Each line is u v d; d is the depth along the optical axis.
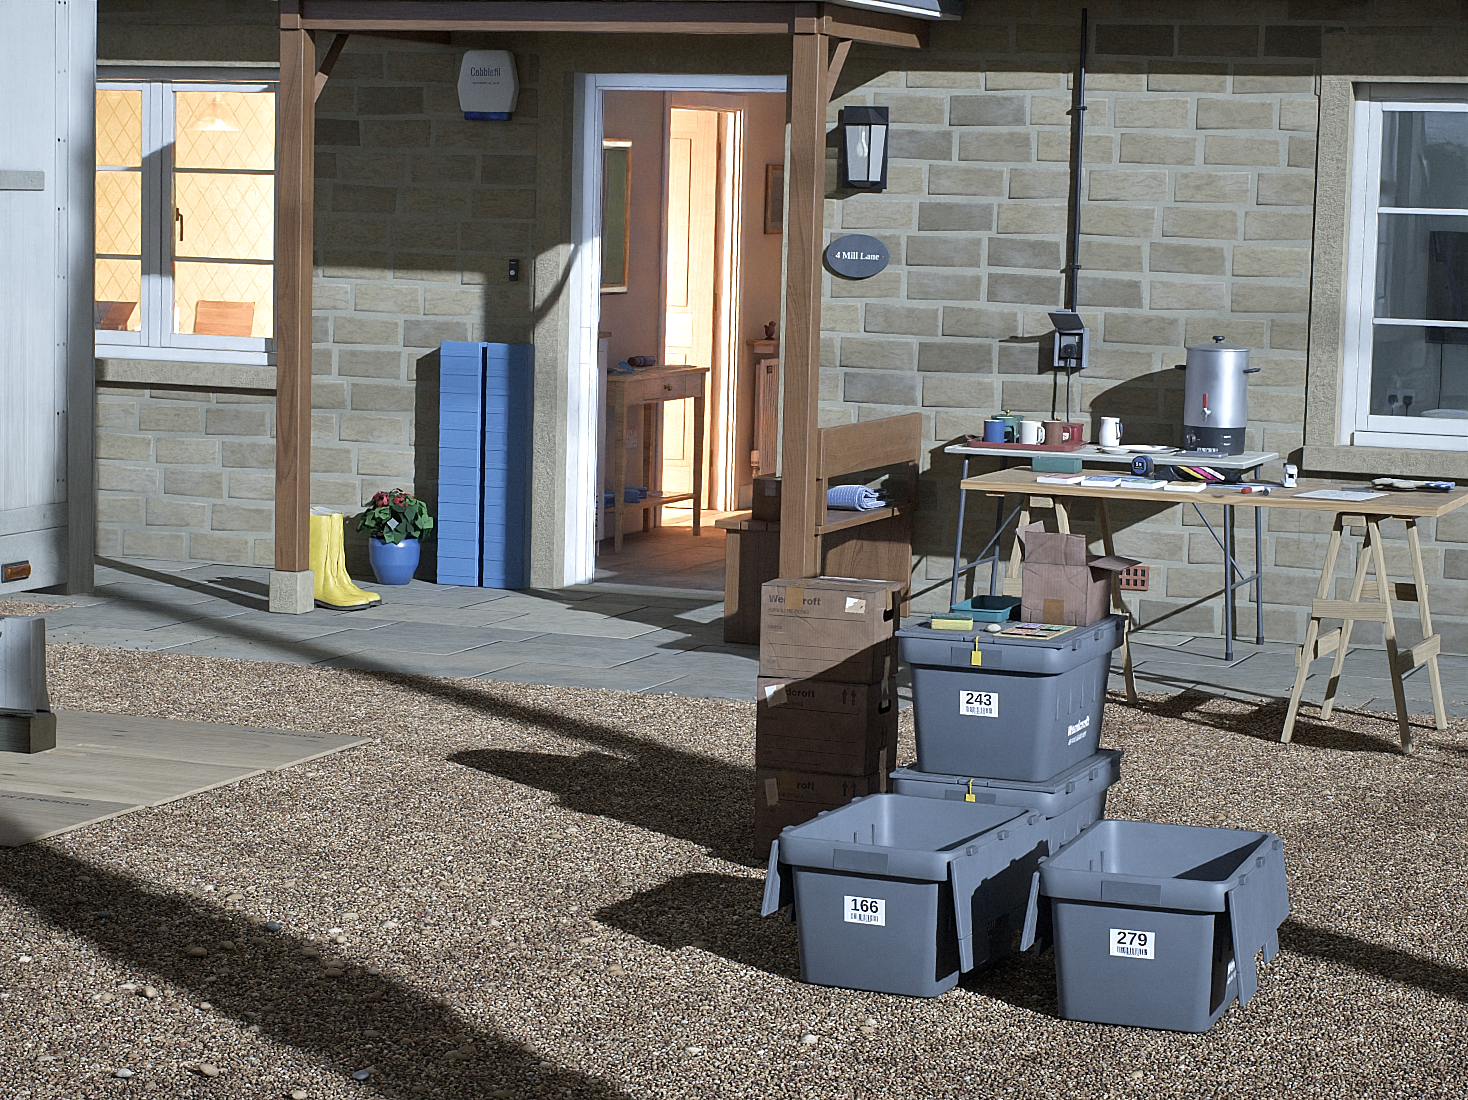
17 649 7.685
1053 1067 6.531
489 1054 6.526
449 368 13.840
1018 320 13.062
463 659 11.816
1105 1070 6.528
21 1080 6.253
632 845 8.611
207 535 14.469
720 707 10.885
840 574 13.349
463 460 13.859
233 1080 6.299
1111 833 7.368
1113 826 7.369
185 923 7.587
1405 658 10.329
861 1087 6.375
